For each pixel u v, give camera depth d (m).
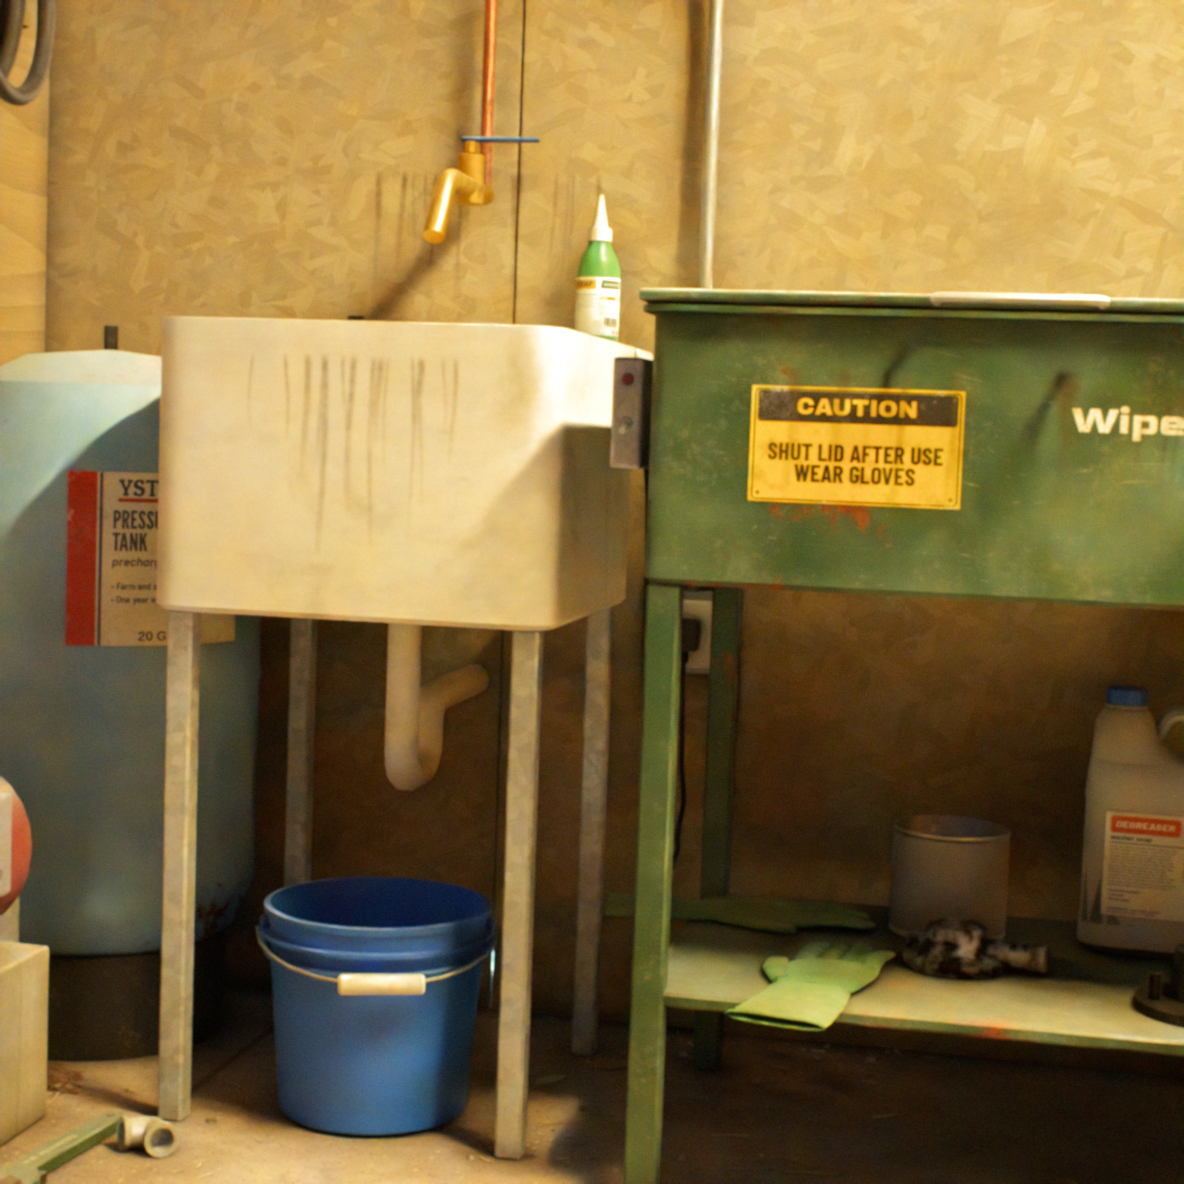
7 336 2.582
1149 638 2.413
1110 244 2.391
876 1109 2.289
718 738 2.378
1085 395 1.834
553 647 2.568
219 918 2.429
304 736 2.494
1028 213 2.409
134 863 2.317
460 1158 2.086
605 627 2.404
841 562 1.890
